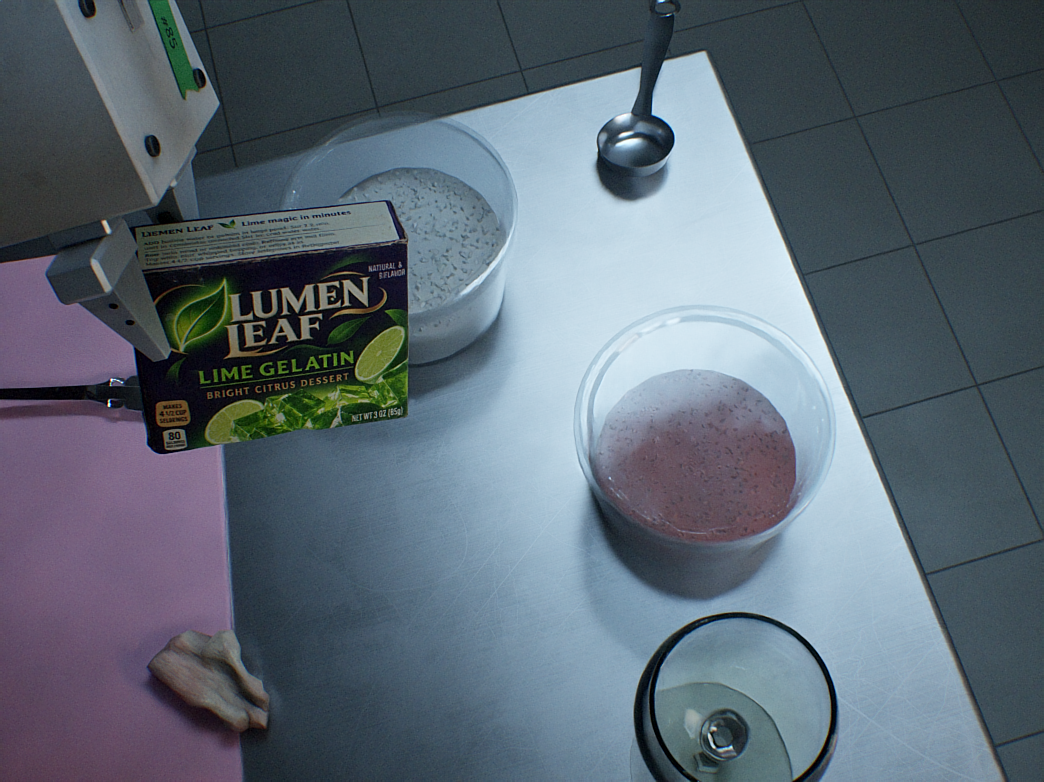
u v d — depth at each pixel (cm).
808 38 186.4
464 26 189.2
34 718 67.0
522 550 70.0
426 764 65.9
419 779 65.6
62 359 74.8
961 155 178.2
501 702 66.9
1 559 70.4
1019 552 156.9
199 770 65.8
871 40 185.9
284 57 188.3
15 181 37.5
